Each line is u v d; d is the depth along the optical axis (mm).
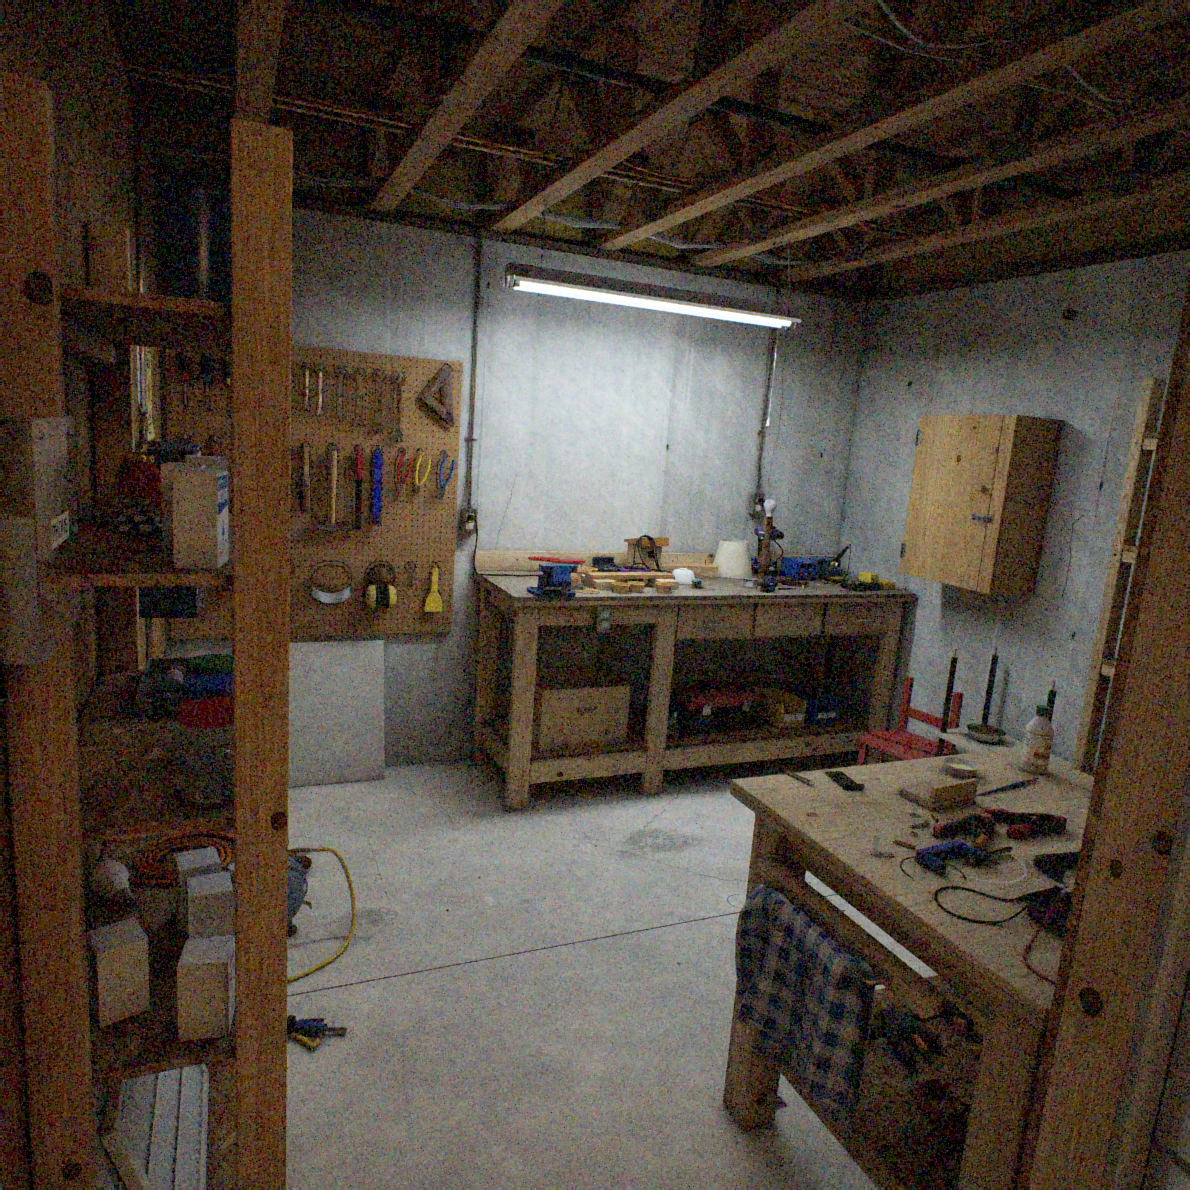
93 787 1151
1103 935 1043
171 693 1524
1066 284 3314
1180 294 2917
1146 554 991
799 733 4009
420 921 2630
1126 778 1015
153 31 2707
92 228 1511
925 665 3998
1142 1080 1011
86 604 1500
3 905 941
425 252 3441
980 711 3707
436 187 3437
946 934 1310
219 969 1157
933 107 1988
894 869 1506
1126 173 2521
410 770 3772
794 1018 1582
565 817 3420
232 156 923
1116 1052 1028
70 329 1112
